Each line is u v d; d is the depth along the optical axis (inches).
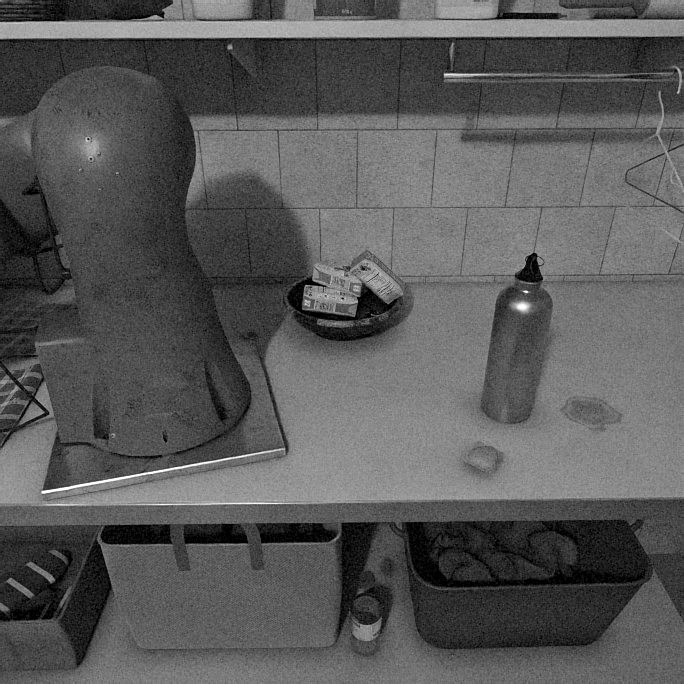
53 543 57.49
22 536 57.89
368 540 57.90
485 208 45.59
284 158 43.45
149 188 22.83
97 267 24.28
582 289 47.23
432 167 43.90
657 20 29.65
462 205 45.44
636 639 48.69
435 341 39.85
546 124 42.39
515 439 30.69
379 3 38.35
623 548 47.21
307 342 39.78
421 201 45.24
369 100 41.42
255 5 37.76
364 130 42.47
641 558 44.74
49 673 46.33
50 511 26.84
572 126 42.48
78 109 21.66
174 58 39.90
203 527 52.44
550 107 41.79
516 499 26.97
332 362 37.50
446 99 41.44
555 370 36.58
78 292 26.24
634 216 46.05
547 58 40.14
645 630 49.40
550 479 28.06
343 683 45.57
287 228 46.26
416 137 42.76
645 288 47.36
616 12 34.58
